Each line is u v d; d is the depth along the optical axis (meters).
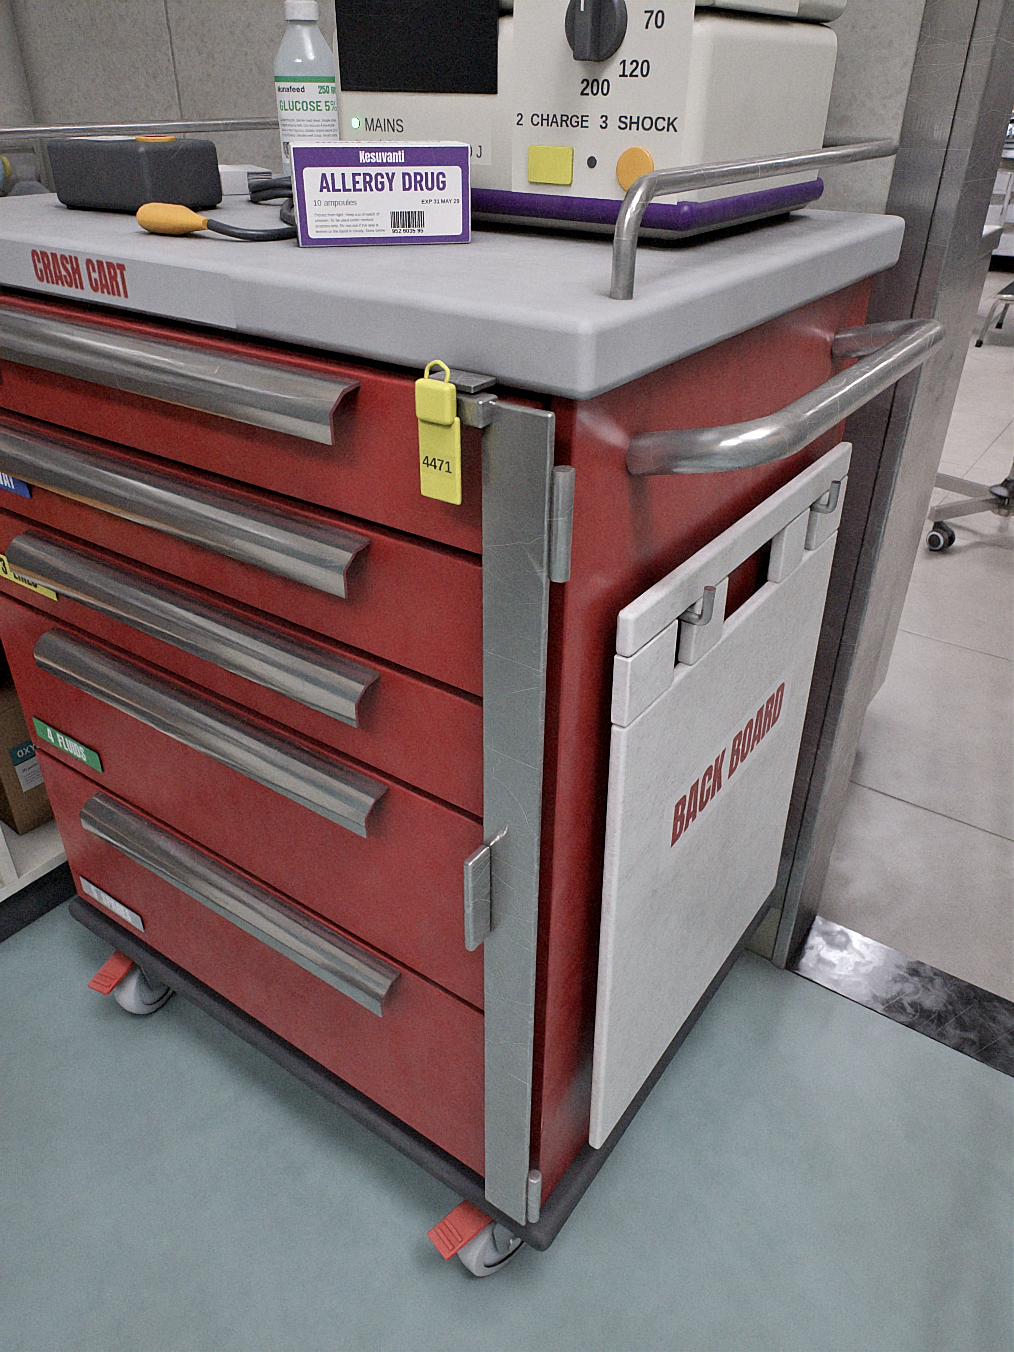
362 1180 1.057
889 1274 0.978
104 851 1.044
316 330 0.546
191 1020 1.234
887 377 0.624
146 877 1.008
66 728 0.966
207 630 0.701
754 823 0.951
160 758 0.875
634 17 0.571
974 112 0.788
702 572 0.643
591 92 0.605
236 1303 0.950
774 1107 1.136
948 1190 1.053
